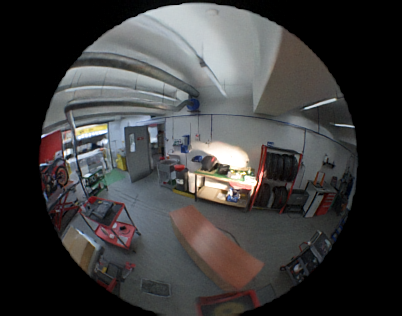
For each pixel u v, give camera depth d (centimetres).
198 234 96.8
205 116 260.7
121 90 146.6
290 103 82.1
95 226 112.9
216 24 27.6
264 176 187.1
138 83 169.3
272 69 36.4
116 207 113.5
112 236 97.0
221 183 293.8
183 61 114.0
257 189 202.9
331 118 78.3
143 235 146.2
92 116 118.3
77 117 76.0
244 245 131.4
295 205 183.4
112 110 146.1
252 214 209.5
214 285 61.1
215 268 54.3
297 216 155.5
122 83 140.0
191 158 312.6
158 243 136.5
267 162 176.2
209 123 262.0
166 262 100.5
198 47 76.6
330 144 105.3
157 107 142.3
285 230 133.0
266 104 122.9
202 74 165.4
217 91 227.0
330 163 109.1
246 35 36.0
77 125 187.6
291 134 177.3
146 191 298.1
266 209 216.9
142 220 184.3
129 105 98.4
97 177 231.1
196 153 301.3
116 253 82.3
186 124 289.4
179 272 85.0
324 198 104.1
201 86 235.7
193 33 46.3
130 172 323.5
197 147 294.9
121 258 77.6
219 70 142.9
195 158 286.1
